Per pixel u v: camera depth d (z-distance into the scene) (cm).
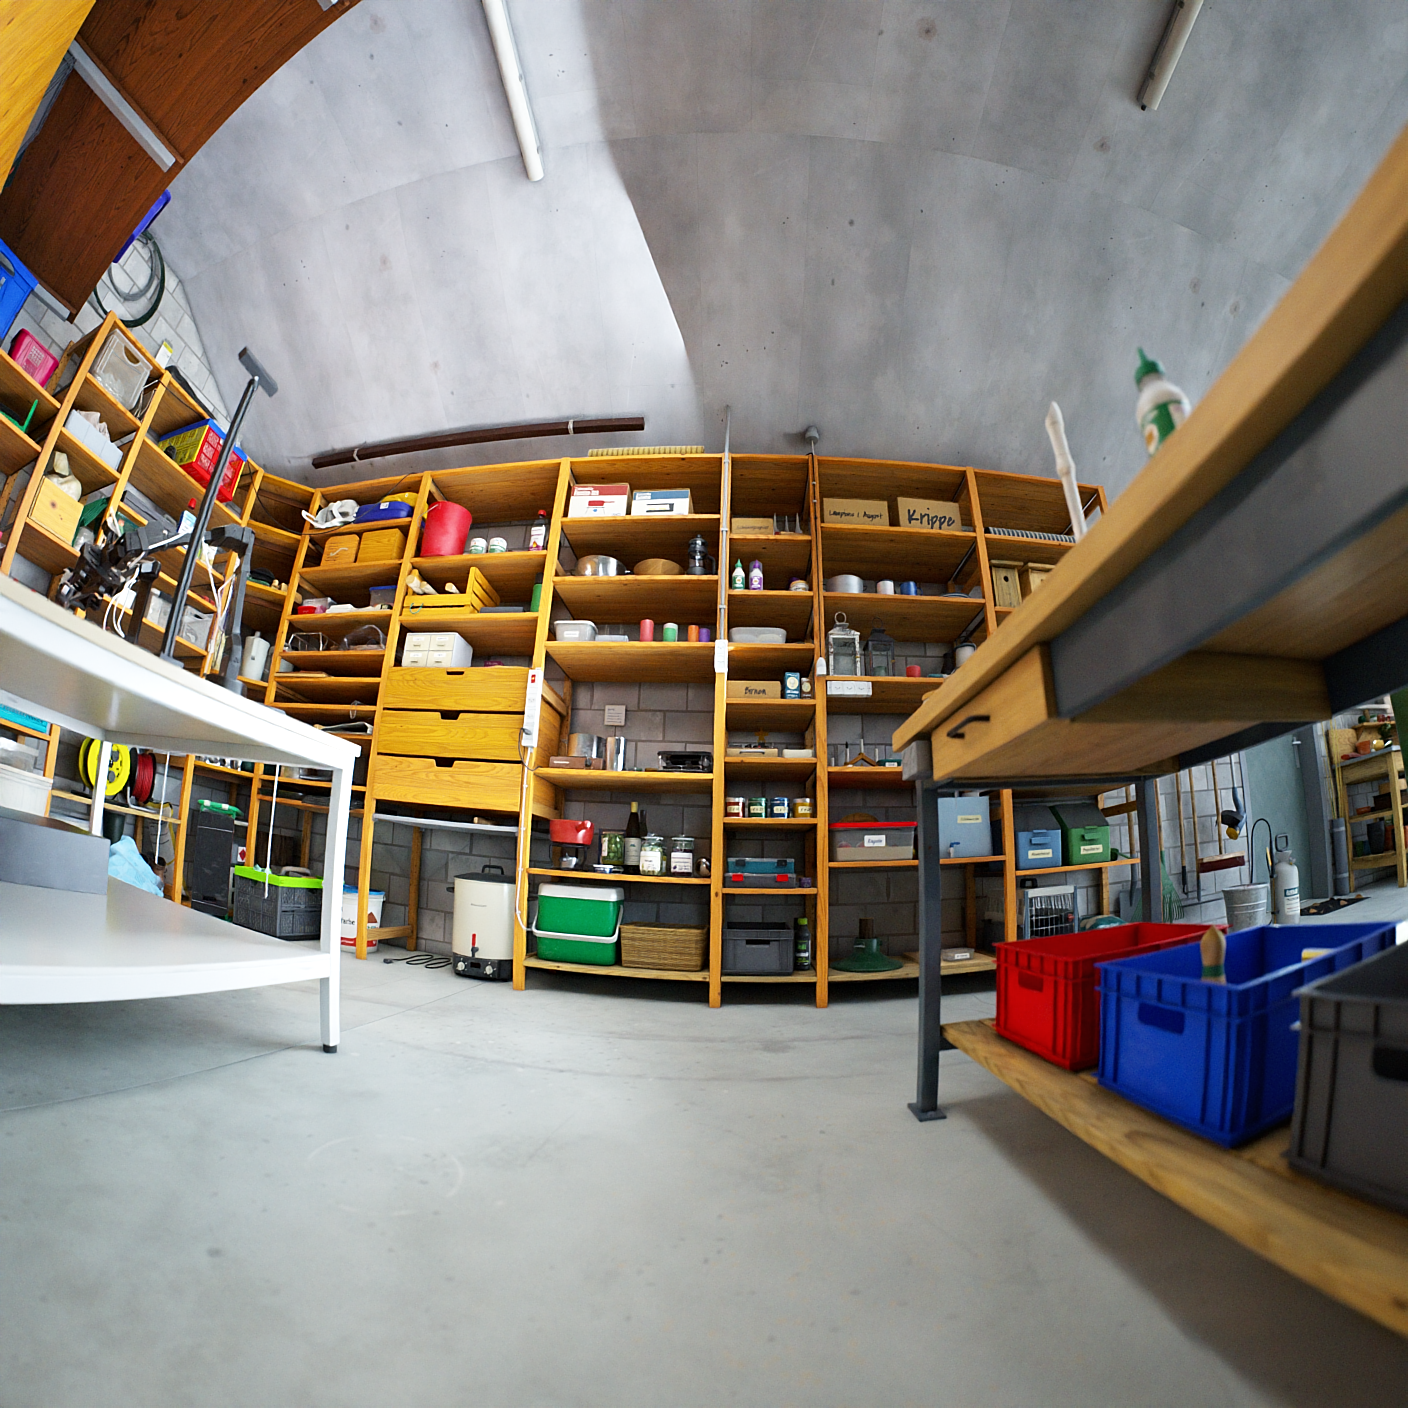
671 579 259.2
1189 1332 29.5
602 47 151.9
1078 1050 72.9
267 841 252.3
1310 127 112.5
